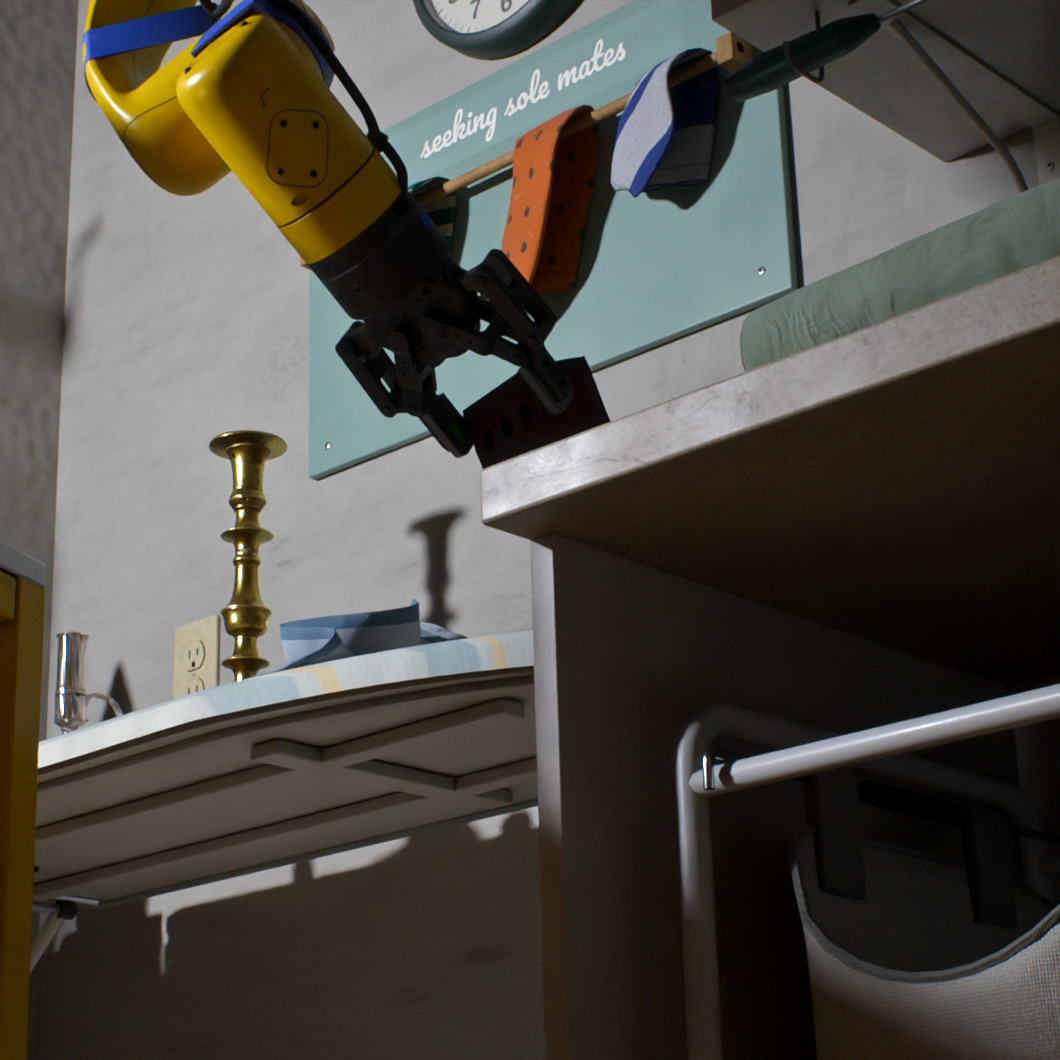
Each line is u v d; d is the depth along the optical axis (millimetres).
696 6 2064
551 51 2186
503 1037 1961
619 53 2119
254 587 2025
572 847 1278
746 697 1433
